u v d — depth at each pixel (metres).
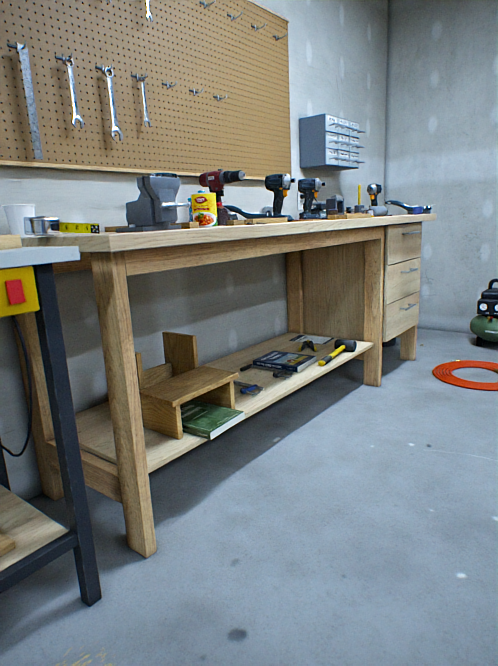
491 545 1.294
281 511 1.493
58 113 1.533
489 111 3.139
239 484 1.659
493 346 3.155
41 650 1.042
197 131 2.024
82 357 1.736
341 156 2.738
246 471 1.742
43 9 1.458
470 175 3.294
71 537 1.094
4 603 1.180
